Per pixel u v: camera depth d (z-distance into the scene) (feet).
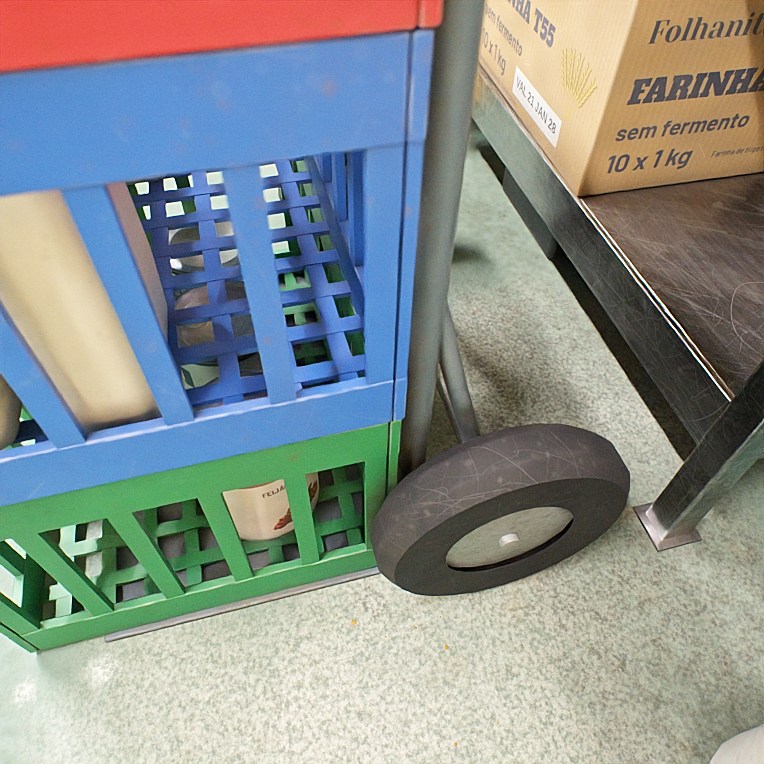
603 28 1.795
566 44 1.999
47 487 1.077
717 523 1.898
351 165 1.123
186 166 0.697
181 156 0.687
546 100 2.191
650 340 1.725
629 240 1.974
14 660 1.621
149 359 0.914
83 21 0.561
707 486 1.596
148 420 1.103
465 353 2.318
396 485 1.558
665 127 1.967
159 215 1.563
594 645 1.667
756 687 1.608
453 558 1.539
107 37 0.575
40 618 1.654
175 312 1.347
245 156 0.707
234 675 1.606
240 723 1.537
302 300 1.377
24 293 0.835
